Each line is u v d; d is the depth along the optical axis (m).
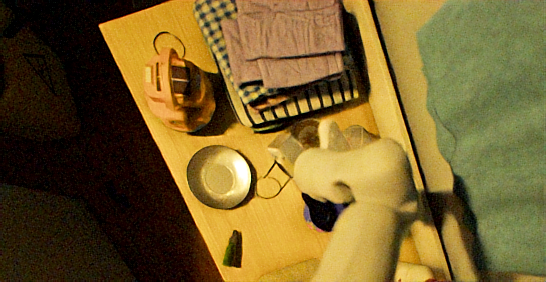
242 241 0.667
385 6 0.536
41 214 1.048
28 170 1.324
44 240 0.997
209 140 0.620
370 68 0.603
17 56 0.985
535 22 0.236
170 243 1.479
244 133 0.629
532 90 0.269
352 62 0.611
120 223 1.425
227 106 0.615
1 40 0.909
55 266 0.986
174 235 1.476
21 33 1.030
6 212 0.902
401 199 0.285
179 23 0.575
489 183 0.355
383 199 0.284
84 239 1.223
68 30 1.263
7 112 0.997
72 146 1.337
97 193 1.386
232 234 0.647
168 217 1.457
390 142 0.269
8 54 0.944
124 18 0.559
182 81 0.518
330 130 0.403
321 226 0.686
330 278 0.205
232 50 0.511
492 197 0.362
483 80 0.297
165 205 1.446
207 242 0.654
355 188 0.291
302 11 0.514
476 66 0.302
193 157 0.606
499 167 0.334
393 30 0.543
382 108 0.623
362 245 0.215
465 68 0.319
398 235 0.236
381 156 0.262
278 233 0.677
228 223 0.655
